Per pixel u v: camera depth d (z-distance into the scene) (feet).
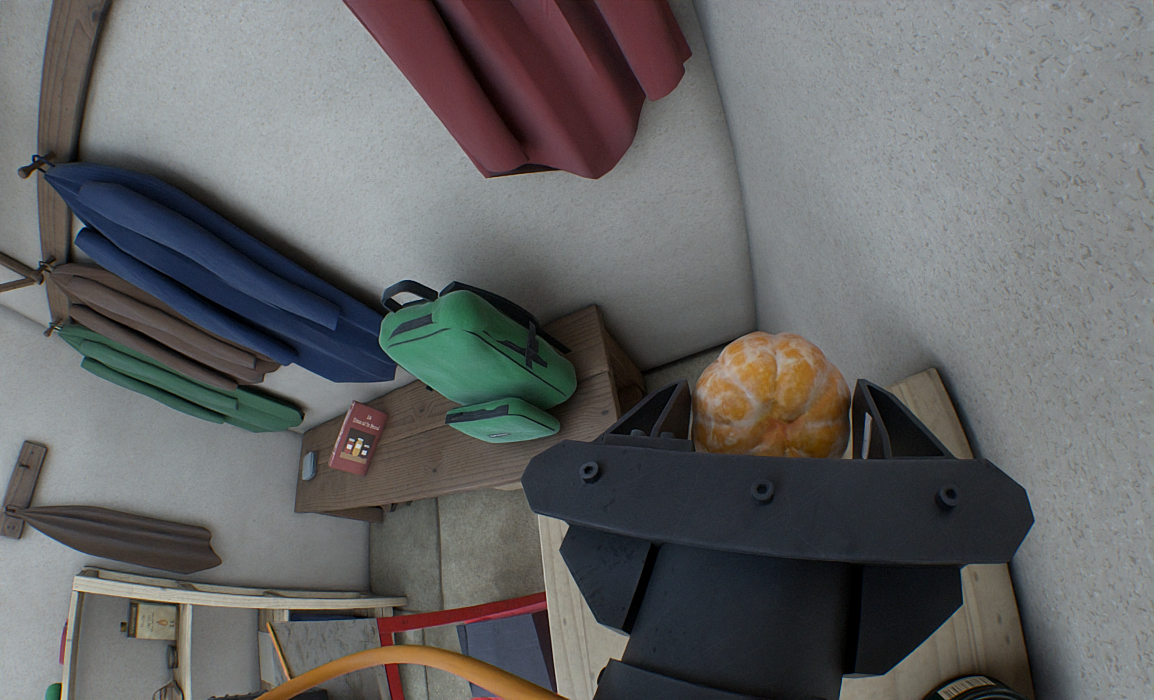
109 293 1.461
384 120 1.475
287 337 2.532
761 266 2.418
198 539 2.755
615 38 1.086
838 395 0.350
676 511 0.221
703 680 0.169
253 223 1.764
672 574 0.252
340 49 1.105
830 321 1.406
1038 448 0.334
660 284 2.890
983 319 0.449
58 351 1.836
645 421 0.456
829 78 0.636
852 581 0.225
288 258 2.087
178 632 1.977
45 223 0.991
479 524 4.384
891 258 0.746
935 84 0.341
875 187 0.691
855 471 0.182
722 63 1.245
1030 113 0.201
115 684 1.313
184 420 3.202
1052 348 0.285
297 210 1.791
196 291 1.709
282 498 4.193
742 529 0.193
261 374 2.943
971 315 0.484
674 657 0.193
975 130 0.309
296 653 1.421
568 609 0.859
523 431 2.388
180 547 2.524
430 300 1.875
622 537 0.325
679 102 1.573
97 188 0.890
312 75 1.165
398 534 4.975
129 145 1.012
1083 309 0.215
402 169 1.747
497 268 2.541
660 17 0.980
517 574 3.865
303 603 3.081
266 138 1.348
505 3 0.973
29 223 0.961
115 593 1.426
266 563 3.575
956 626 0.401
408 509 5.075
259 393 3.517
